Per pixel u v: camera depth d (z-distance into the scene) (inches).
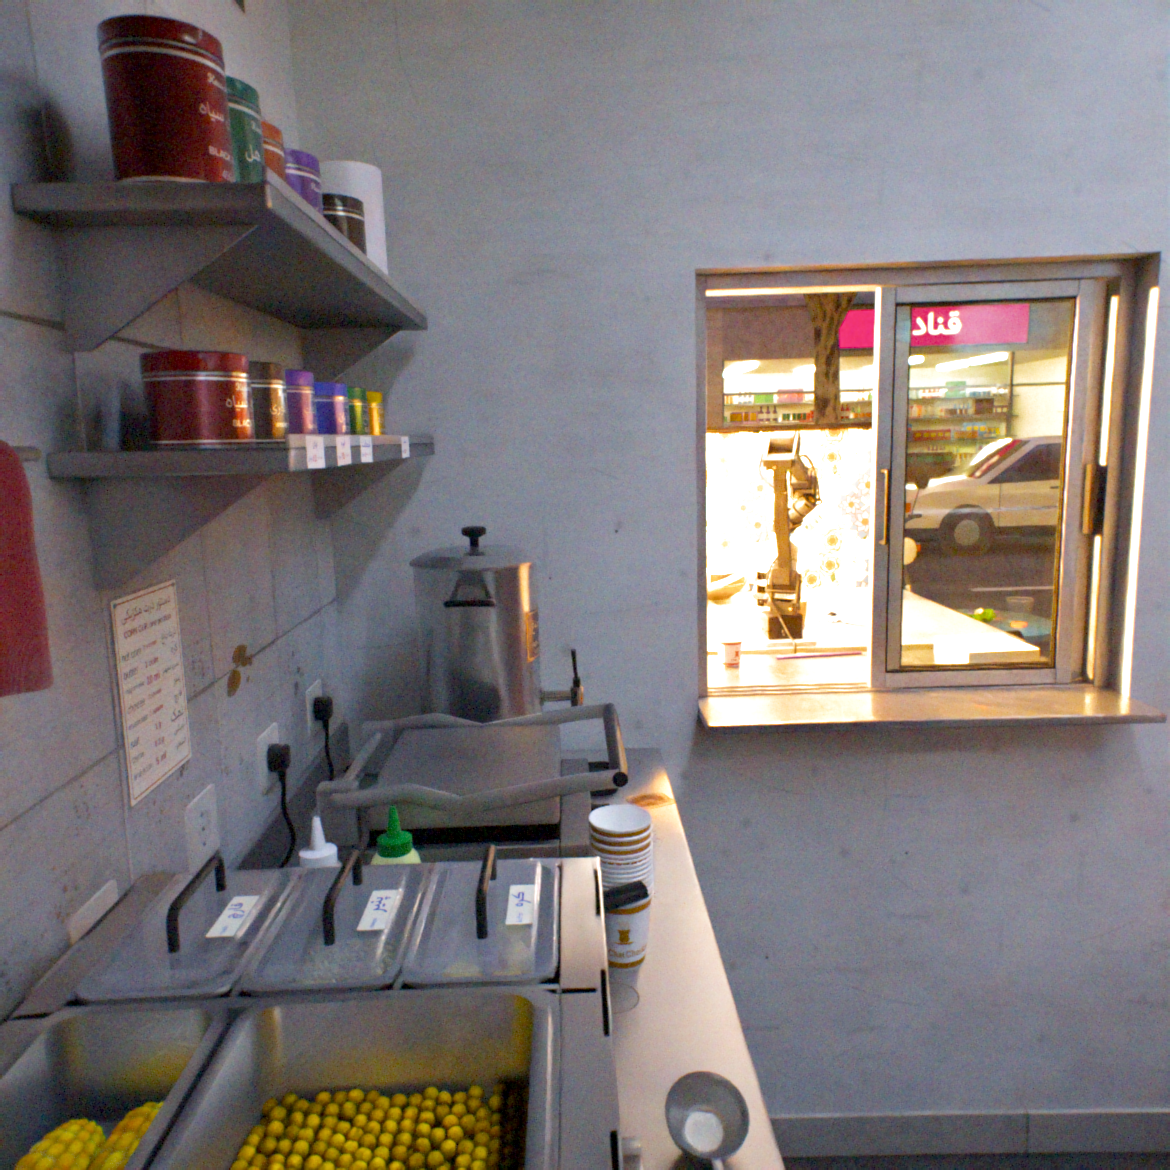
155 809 39.71
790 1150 77.99
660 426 69.05
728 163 66.28
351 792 44.95
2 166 30.60
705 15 64.79
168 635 41.19
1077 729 73.25
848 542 137.26
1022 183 66.86
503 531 70.06
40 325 32.31
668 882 50.21
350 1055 24.08
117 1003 25.02
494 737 53.86
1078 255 67.97
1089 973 76.46
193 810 43.23
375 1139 22.57
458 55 64.90
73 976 26.43
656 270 67.32
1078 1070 77.77
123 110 31.92
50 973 26.63
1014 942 75.95
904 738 73.14
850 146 66.26
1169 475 70.28
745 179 66.47
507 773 48.02
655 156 66.12
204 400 33.55
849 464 135.47
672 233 66.94
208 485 34.82
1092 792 74.07
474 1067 24.19
